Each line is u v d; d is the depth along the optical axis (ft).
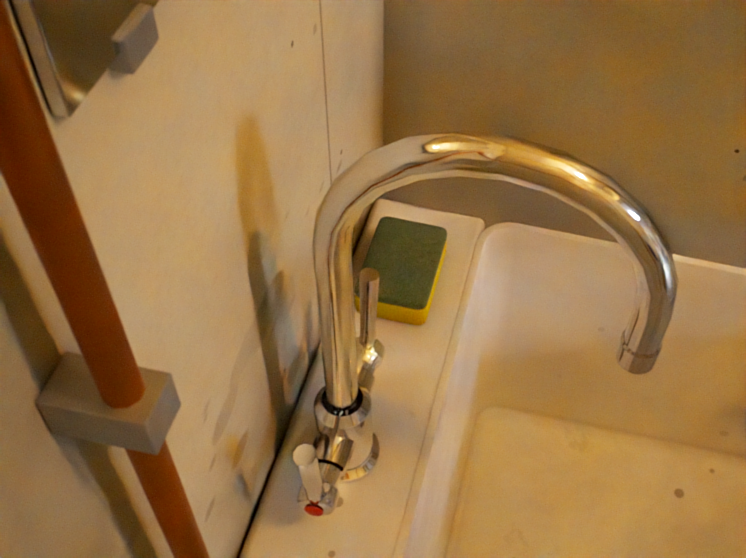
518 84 2.696
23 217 0.853
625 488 3.502
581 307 3.155
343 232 1.654
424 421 2.448
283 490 2.279
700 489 3.534
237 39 1.530
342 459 2.139
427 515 2.547
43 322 1.094
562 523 3.383
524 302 3.184
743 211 2.927
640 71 2.588
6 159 0.788
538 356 3.386
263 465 2.268
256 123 1.710
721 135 2.711
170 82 1.308
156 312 1.424
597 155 2.854
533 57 2.614
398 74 2.744
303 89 1.966
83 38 1.007
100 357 1.026
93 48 1.032
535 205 3.068
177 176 1.400
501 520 3.364
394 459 2.366
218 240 1.634
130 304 1.325
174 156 1.374
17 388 1.065
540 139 2.844
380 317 2.639
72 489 1.258
